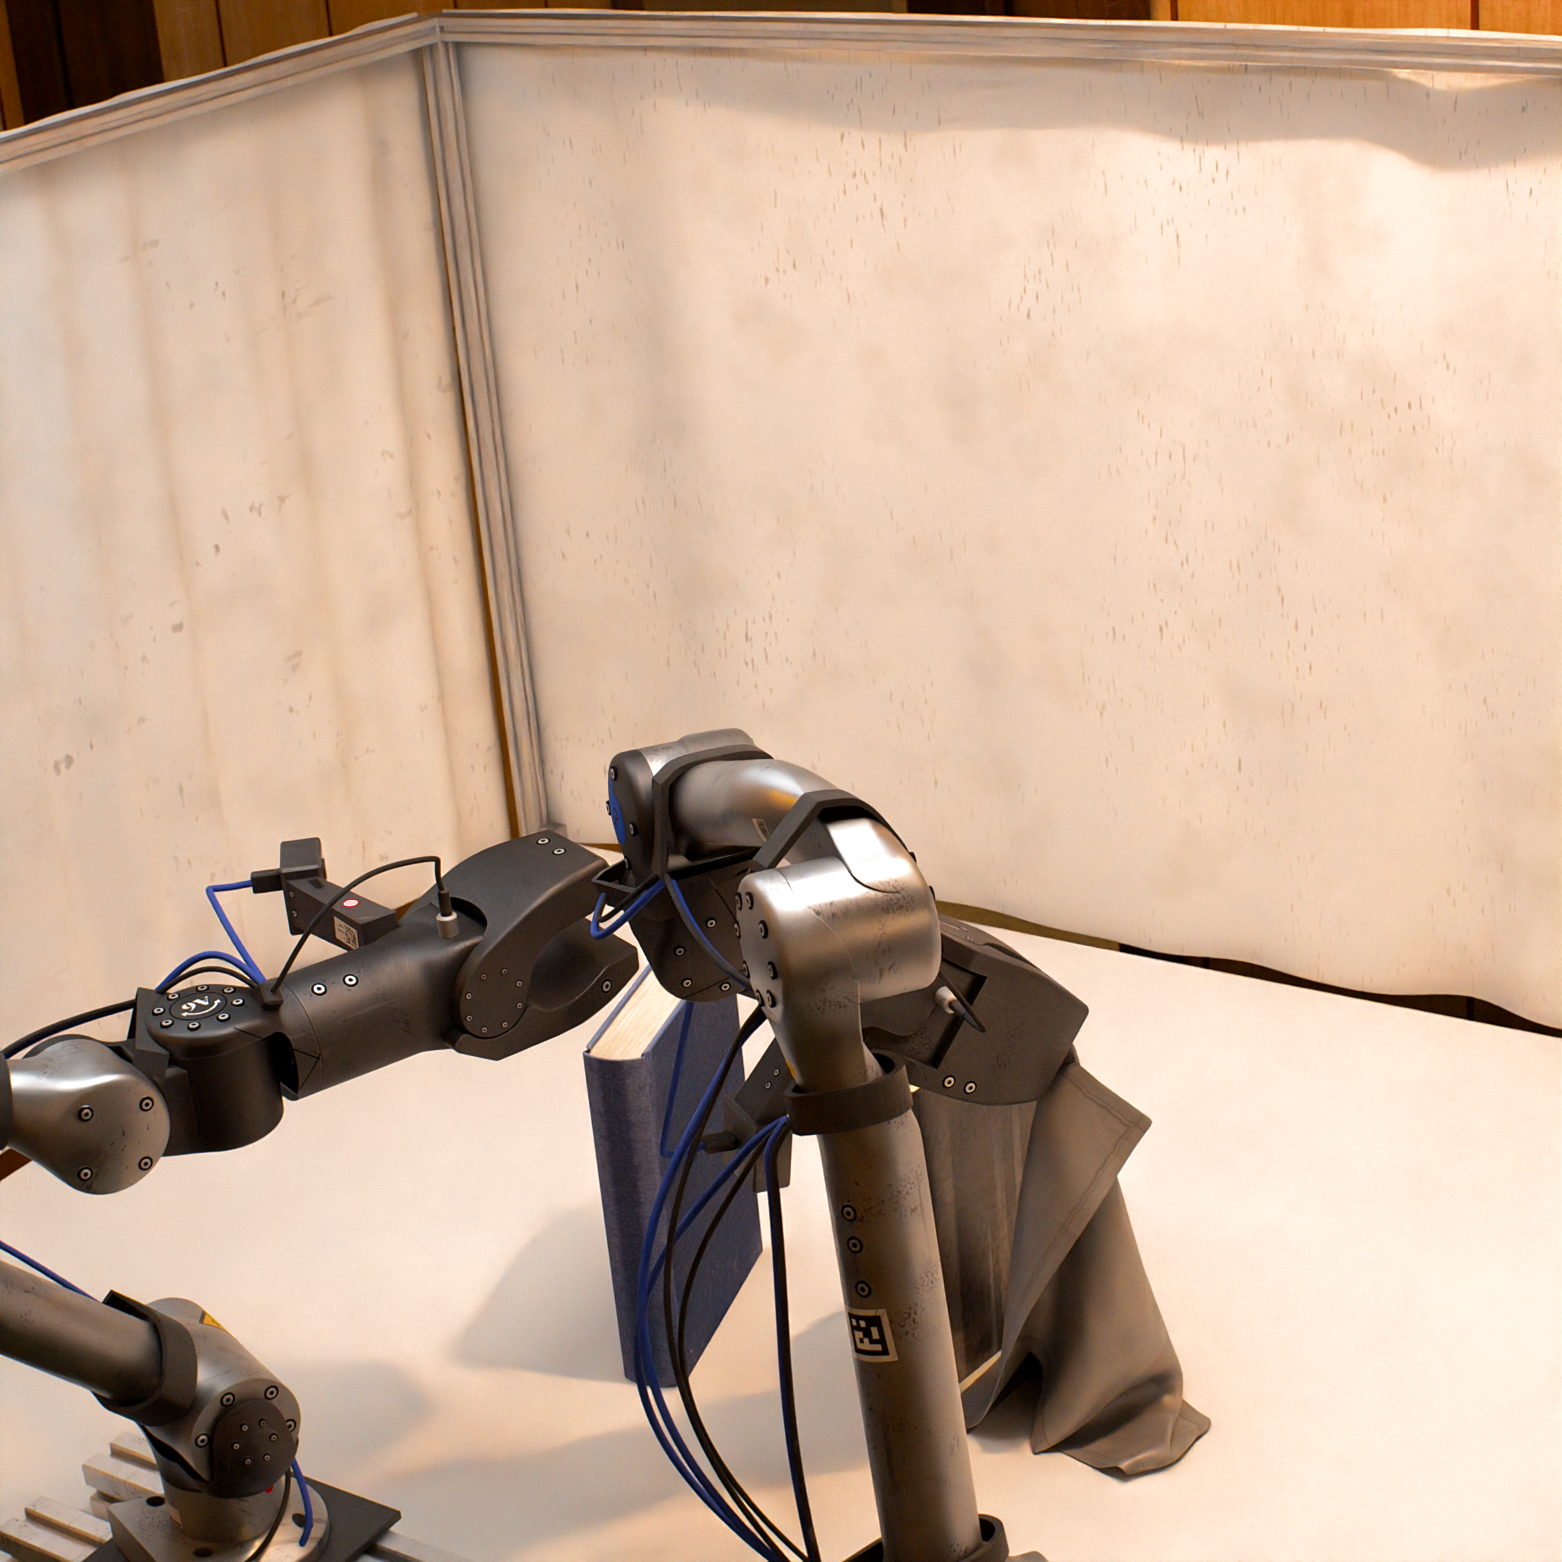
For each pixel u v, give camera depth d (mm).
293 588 2296
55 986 2148
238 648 2274
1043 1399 1745
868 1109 1271
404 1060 2234
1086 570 2215
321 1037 1532
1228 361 2090
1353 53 1916
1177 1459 1703
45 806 2116
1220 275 2068
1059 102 2078
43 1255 2007
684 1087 1792
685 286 2301
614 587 2470
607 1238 1785
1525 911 2131
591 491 2442
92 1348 1508
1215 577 2165
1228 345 2086
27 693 2086
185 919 2266
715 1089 1297
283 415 2258
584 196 2334
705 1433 1384
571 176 2332
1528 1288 1842
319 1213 2036
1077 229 2108
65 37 2700
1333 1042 2154
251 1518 1587
